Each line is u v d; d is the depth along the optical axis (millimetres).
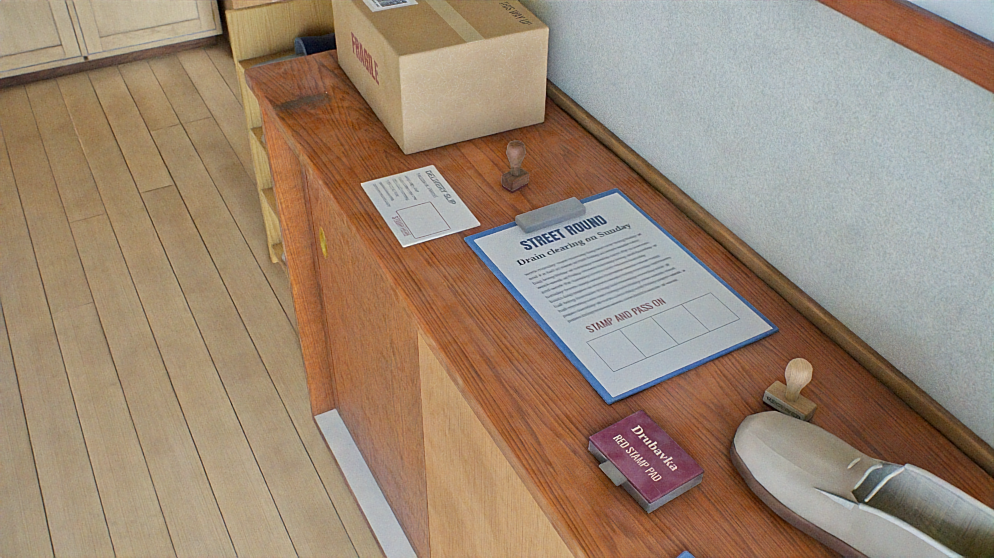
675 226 1243
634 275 1155
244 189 2937
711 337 1071
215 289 2569
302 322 1908
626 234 1218
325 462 2117
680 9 1169
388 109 1379
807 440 884
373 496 1920
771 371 1039
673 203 1290
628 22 1276
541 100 1415
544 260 1175
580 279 1147
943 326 949
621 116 1362
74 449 2135
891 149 940
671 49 1209
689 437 964
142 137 3163
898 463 942
